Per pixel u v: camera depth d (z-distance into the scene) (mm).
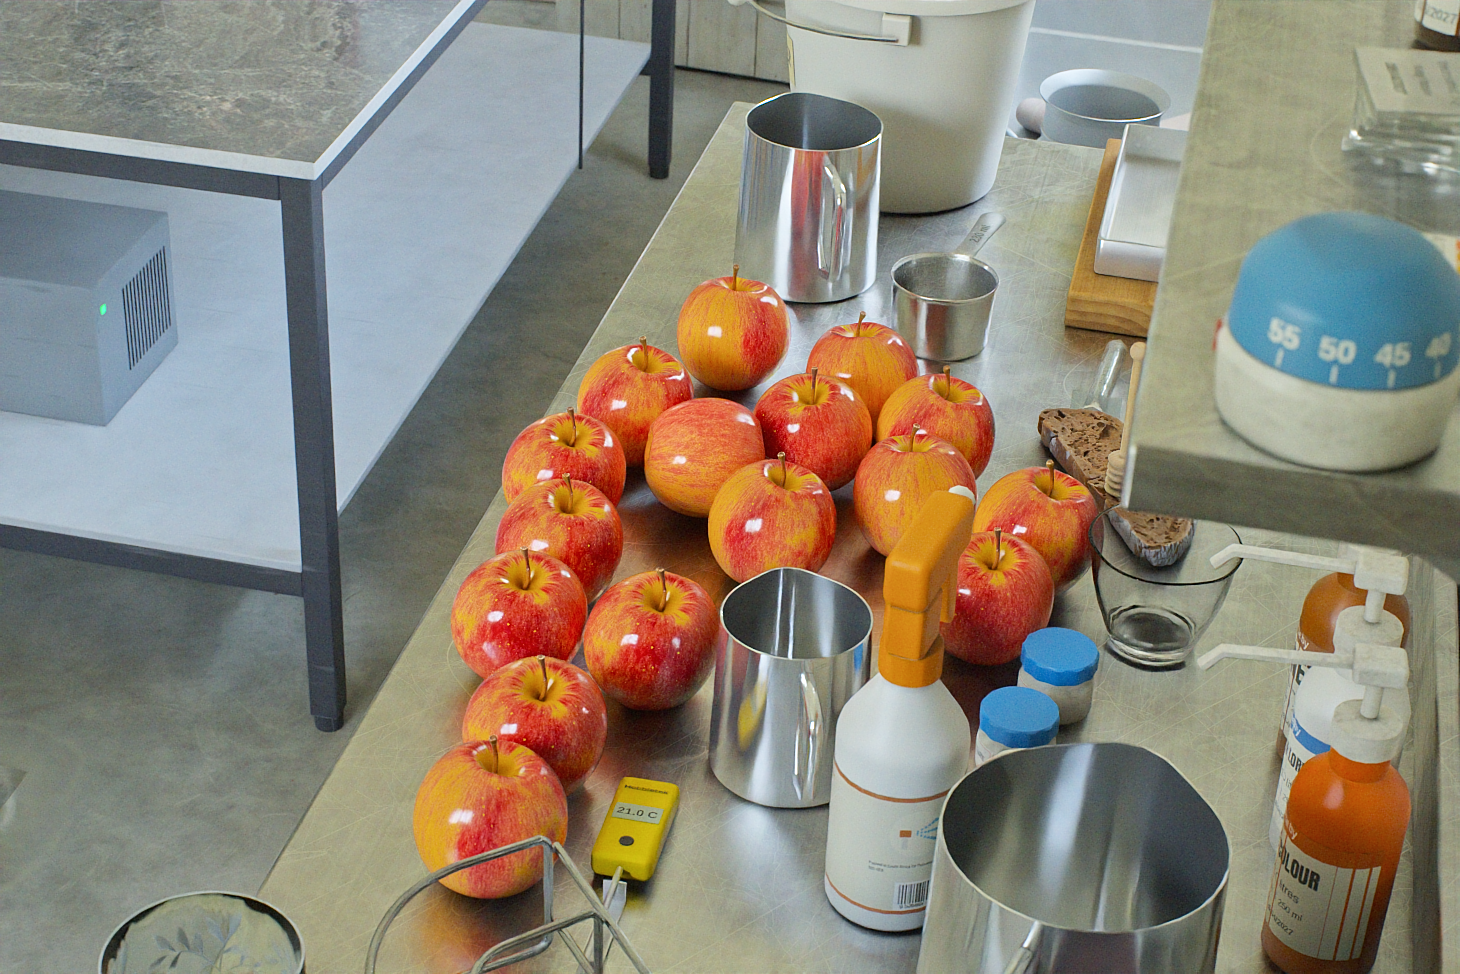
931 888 1124
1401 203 845
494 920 1288
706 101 4510
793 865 1336
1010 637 1465
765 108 1906
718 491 1547
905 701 1235
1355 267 674
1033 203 2063
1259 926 1309
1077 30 3380
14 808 2742
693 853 1341
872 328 1713
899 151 1995
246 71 2687
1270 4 1005
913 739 1235
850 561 1591
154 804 2759
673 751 1416
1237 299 698
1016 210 2050
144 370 3090
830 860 1296
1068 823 1192
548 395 3573
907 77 1954
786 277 1881
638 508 1635
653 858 1310
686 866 1331
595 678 1428
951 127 1989
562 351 3687
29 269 2941
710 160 2109
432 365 3165
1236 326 697
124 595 3101
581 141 3427
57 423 3004
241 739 2865
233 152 2507
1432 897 1249
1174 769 1153
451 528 3264
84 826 2722
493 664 1425
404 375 3140
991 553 1479
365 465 2951
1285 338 679
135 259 3013
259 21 2813
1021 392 1789
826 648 1417
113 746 2844
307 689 2952
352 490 2908
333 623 2804
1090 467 1676
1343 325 669
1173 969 1077
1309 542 1634
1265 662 1515
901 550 1194
